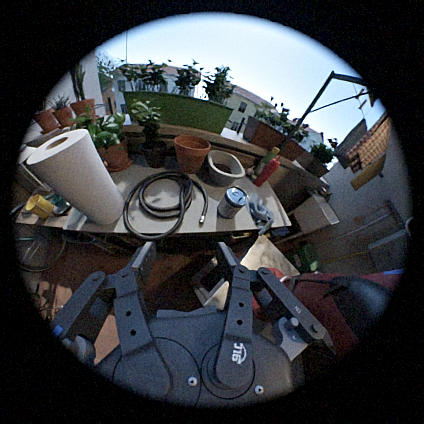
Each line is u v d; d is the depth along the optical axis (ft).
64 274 1.482
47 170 0.193
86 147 0.341
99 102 2.679
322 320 0.273
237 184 1.639
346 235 2.439
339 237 2.695
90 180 0.439
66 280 1.434
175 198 1.147
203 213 1.082
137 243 1.059
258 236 1.412
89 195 0.472
